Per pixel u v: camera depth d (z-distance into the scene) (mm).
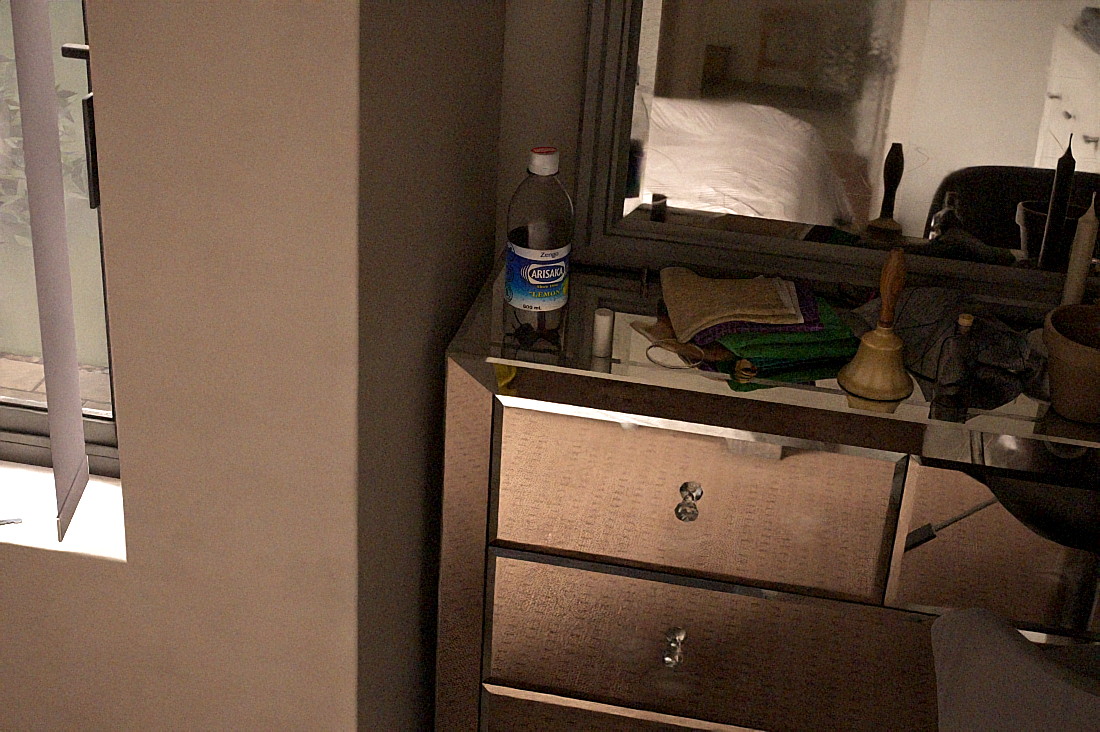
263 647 1807
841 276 2014
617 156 2011
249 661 1819
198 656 1830
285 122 1527
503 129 2156
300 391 1653
